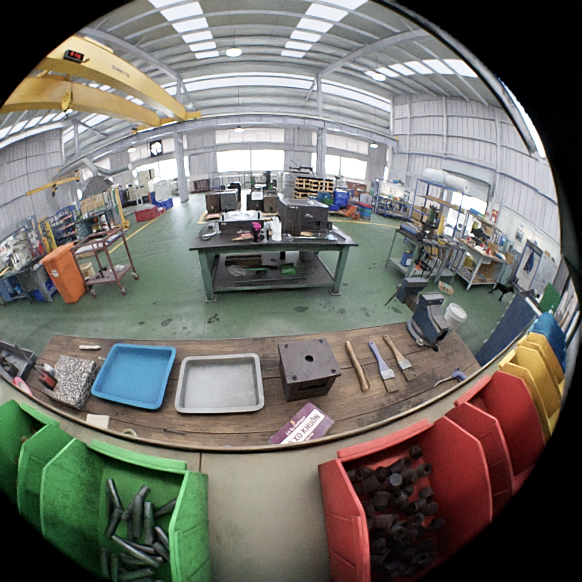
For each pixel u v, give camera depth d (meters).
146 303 2.263
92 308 2.172
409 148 6.653
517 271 2.447
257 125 11.665
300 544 0.060
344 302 2.228
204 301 2.285
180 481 0.100
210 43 2.833
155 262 3.246
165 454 0.122
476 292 2.360
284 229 2.117
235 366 0.615
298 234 1.937
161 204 7.833
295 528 0.073
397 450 0.108
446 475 0.057
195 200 9.648
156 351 0.628
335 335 0.716
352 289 2.449
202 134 11.740
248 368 0.608
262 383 0.565
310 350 0.515
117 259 3.532
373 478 0.082
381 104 7.108
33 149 3.406
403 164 7.802
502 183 2.199
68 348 0.614
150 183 11.586
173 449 0.127
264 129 11.860
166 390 0.531
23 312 2.013
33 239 1.756
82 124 5.732
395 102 5.915
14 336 1.484
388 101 6.489
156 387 0.533
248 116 6.975
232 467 0.119
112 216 5.280
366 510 0.062
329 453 0.125
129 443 0.123
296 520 0.079
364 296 2.319
